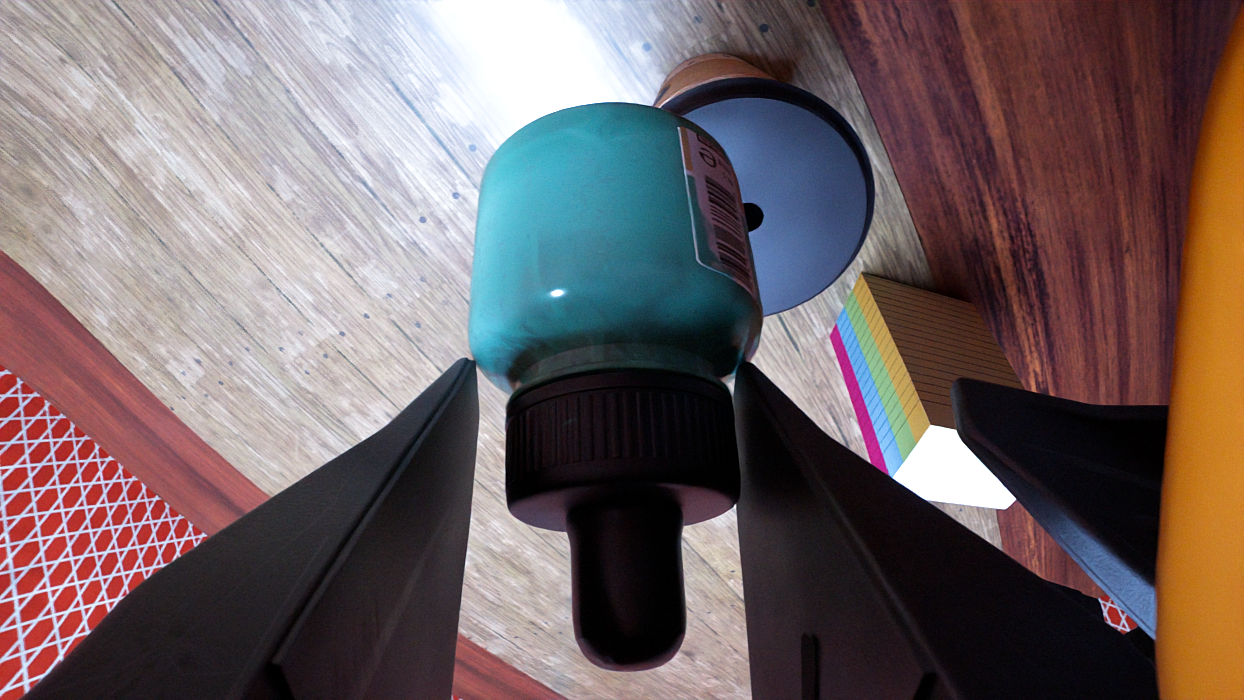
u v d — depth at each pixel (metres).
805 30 0.255
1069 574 0.534
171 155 0.297
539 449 0.087
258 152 0.298
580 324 0.091
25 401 0.421
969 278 0.332
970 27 0.246
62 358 0.403
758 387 0.097
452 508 0.093
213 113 0.283
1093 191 0.290
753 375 0.101
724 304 0.094
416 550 0.077
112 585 0.432
